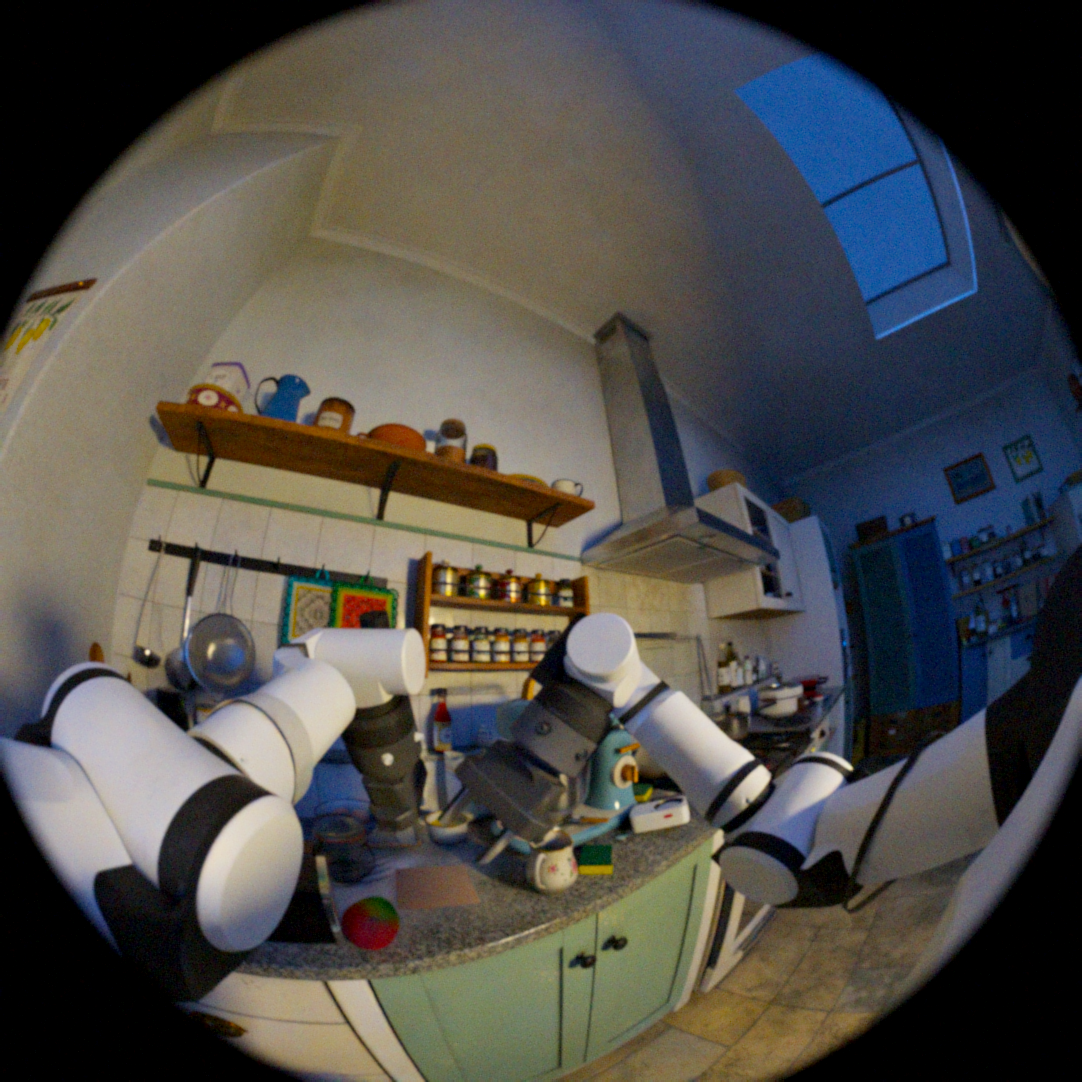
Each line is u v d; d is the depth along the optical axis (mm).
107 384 244
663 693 347
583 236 1205
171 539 544
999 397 932
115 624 392
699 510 912
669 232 1125
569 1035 203
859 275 1146
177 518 563
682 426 2206
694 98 382
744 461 2877
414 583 919
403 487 932
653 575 1439
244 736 122
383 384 1018
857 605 2578
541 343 1566
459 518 1061
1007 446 963
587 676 313
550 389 1488
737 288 1370
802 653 1975
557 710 309
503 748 318
